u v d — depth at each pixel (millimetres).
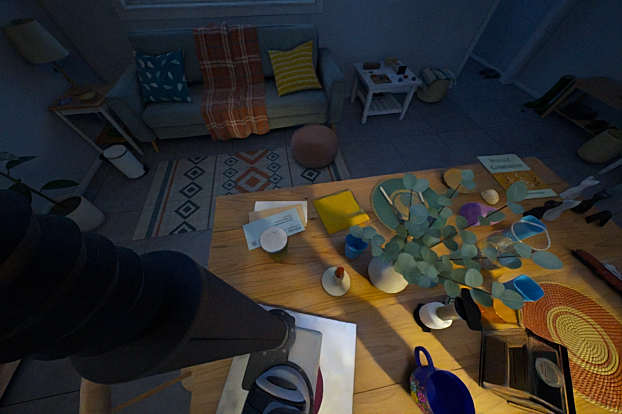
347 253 671
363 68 2292
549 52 2626
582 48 2344
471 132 2360
